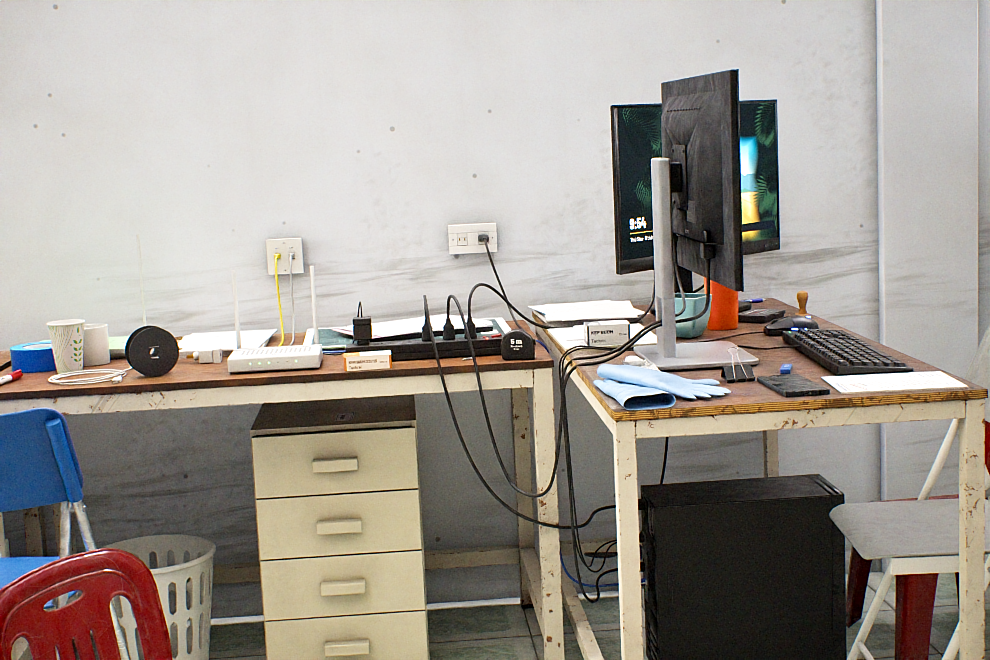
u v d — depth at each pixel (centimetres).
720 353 272.6
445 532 369.5
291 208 355.2
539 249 361.3
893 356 267.8
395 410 321.6
